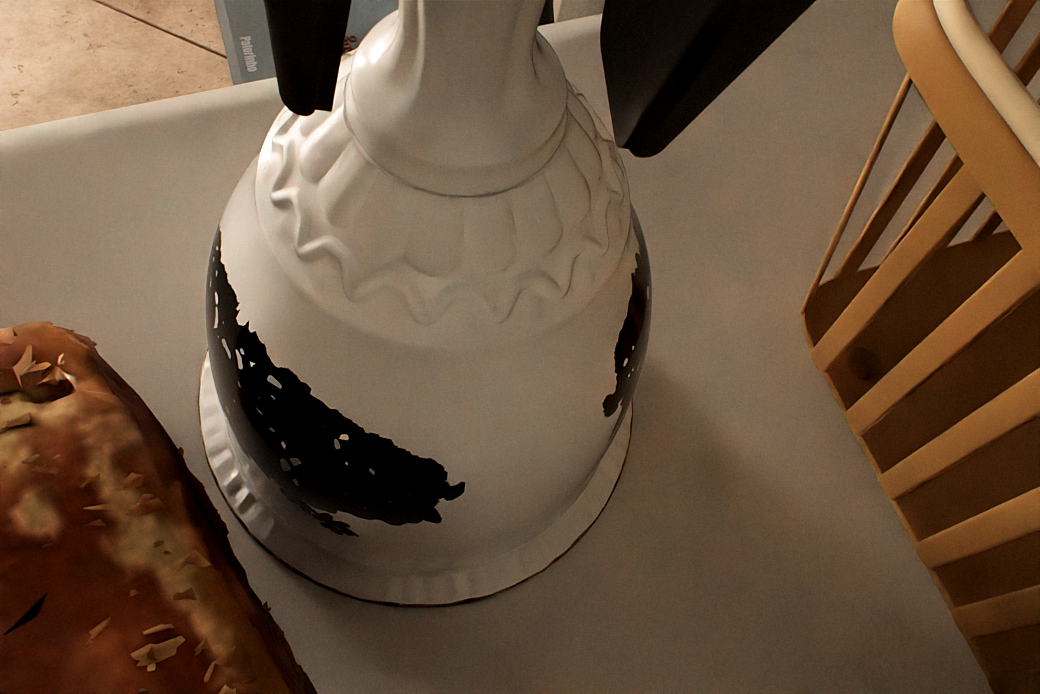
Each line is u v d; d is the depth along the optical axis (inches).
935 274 6.85
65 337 3.96
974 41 3.68
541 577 5.70
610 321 4.17
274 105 7.12
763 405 6.47
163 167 6.72
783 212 7.30
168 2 51.24
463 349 3.69
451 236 3.45
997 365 6.74
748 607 5.79
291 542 5.44
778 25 2.01
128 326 6.11
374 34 3.44
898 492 5.62
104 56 48.88
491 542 5.11
